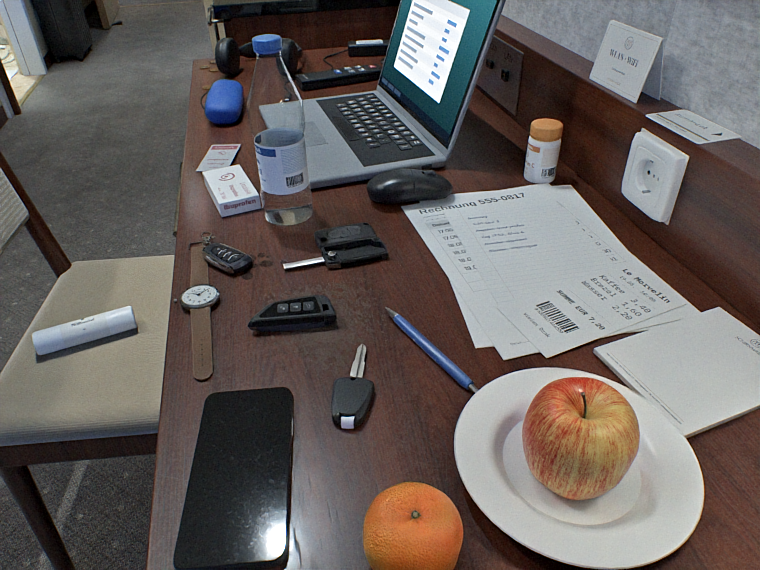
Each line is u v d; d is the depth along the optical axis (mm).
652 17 700
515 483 413
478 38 774
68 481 1307
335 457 441
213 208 763
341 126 939
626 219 714
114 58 4169
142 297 1075
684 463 409
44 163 2717
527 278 615
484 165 848
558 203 747
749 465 426
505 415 452
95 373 917
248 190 758
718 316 552
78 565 1149
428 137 887
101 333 965
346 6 1356
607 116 726
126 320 975
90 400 871
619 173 719
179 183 944
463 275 624
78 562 1154
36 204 2388
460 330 555
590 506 397
